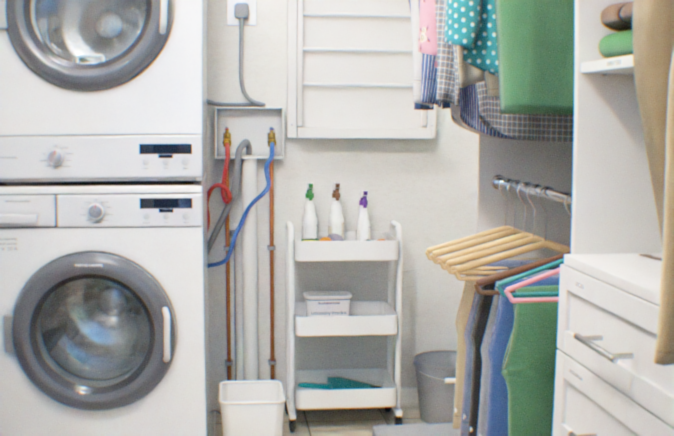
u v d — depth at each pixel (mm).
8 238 2911
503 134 2307
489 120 2146
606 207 1773
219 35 3722
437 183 3873
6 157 2880
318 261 3853
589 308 1661
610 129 1759
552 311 2035
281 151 3783
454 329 3942
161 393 3011
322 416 3820
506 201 2557
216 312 3830
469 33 1907
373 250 3531
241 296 3835
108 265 2907
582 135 1754
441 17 2125
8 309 2933
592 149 1759
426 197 3874
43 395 2971
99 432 3002
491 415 2250
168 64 2911
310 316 3711
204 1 3168
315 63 3765
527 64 1838
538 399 2034
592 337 1573
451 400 3668
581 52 1738
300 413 3858
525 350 2035
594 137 1757
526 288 2050
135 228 2951
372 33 3776
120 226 2941
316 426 3691
